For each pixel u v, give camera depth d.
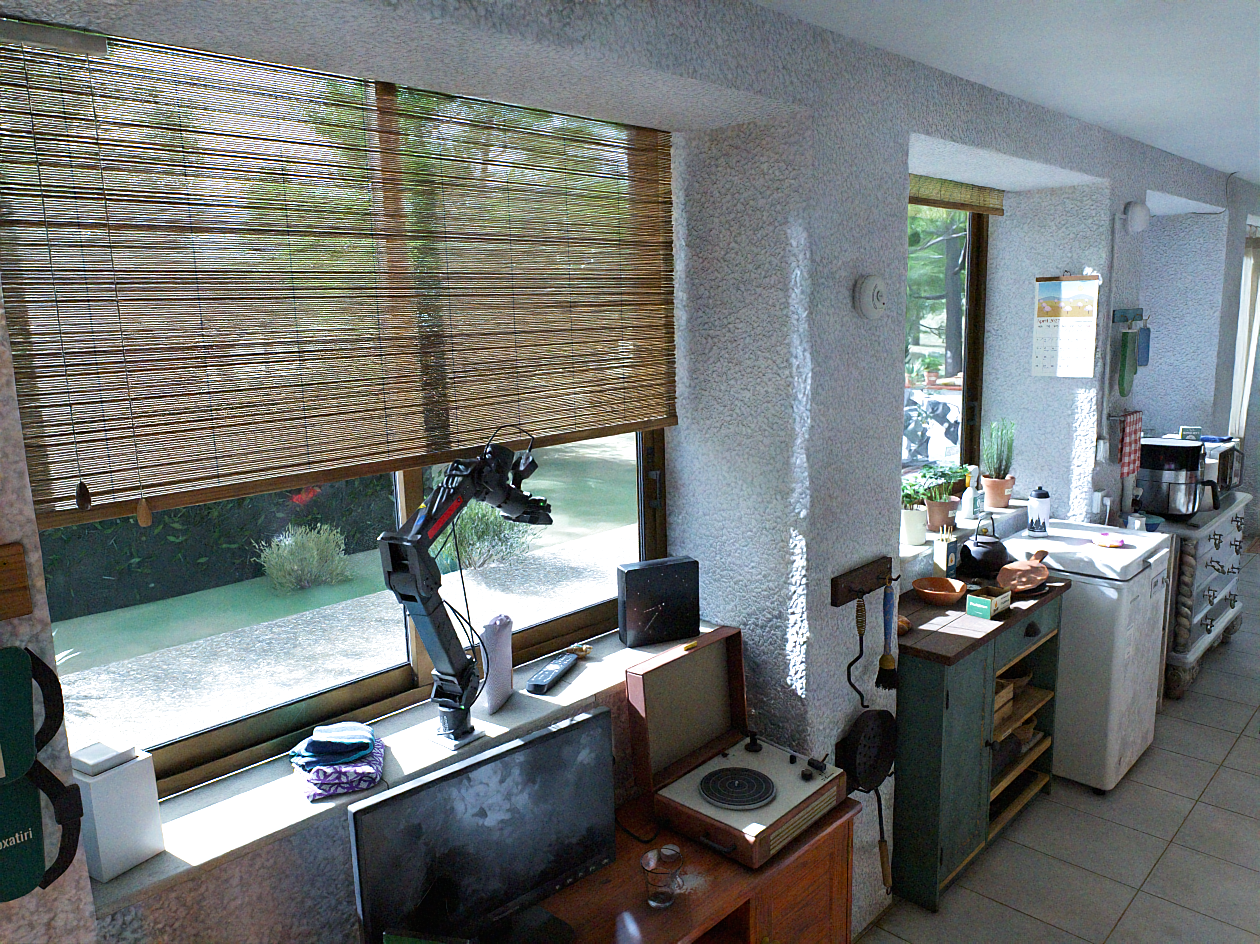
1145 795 3.182
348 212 1.650
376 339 1.718
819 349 2.090
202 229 1.474
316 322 1.628
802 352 2.080
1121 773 3.208
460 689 1.753
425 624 1.676
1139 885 2.696
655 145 2.190
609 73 1.631
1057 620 3.083
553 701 1.943
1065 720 3.207
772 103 1.914
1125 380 3.512
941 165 2.862
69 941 1.078
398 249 1.730
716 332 2.250
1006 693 2.928
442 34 1.374
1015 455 3.757
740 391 2.225
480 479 1.765
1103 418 3.536
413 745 1.761
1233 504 4.211
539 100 1.825
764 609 2.269
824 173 2.030
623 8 1.552
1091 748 3.157
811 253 2.028
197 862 1.398
